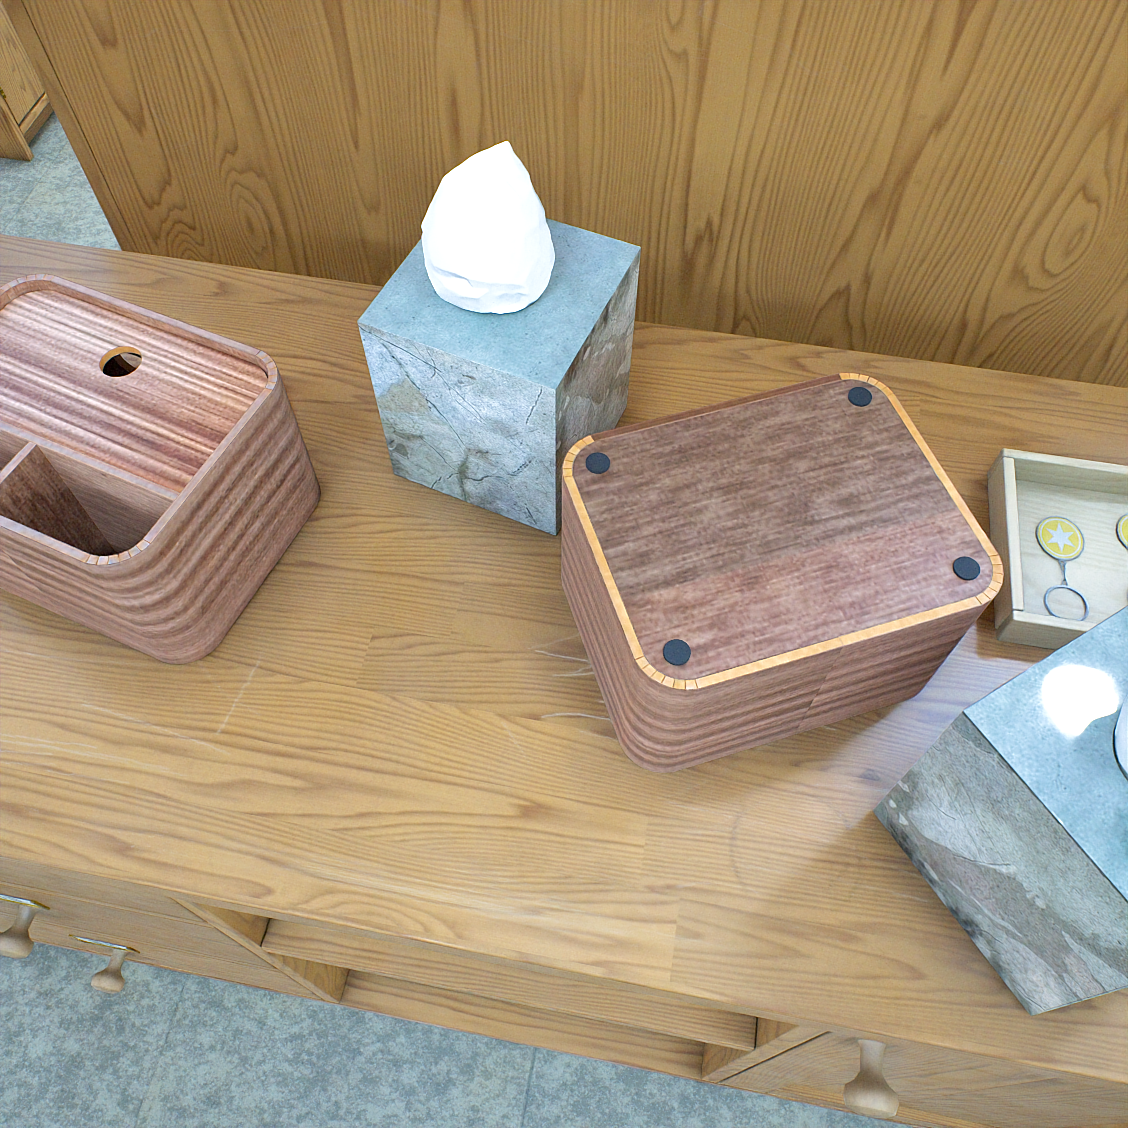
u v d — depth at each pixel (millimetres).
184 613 586
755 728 568
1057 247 844
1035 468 686
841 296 933
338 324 787
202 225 1010
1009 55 717
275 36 814
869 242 876
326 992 1073
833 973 532
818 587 517
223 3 798
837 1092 1030
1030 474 692
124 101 898
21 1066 1184
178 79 867
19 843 569
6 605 651
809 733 605
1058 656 463
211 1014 1214
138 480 551
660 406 742
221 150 924
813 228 874
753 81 770
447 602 653
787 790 586
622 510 542
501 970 824
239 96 870
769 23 730
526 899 553
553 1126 1152
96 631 638
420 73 818
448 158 884
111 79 880
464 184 515
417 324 576
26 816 577
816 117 785
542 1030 1125
